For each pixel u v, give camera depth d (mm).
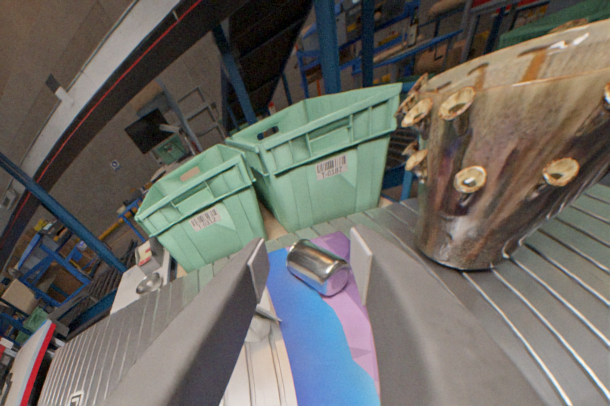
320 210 412
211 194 440
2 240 1164
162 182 759
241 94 589
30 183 764
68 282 4086
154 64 414
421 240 168
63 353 978
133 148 3174
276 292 370
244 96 596
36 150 617
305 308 318
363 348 233
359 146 218
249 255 57
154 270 1002
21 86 1594
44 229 1915
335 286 266
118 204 4627
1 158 594
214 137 2811
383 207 248
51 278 2922
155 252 937
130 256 1820
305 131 232
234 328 50
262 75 718
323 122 202
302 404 272
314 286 292
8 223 1002
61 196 4238
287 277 364
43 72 1465
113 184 4057
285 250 391
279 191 398
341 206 376
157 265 972
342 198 353
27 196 913
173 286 608
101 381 634
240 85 543
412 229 201
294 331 319
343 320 265
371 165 243
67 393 761
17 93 1691
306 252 273
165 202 477
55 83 347
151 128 1115
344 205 370
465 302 131
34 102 1932
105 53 282
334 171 296
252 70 654
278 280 376
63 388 805
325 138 361
